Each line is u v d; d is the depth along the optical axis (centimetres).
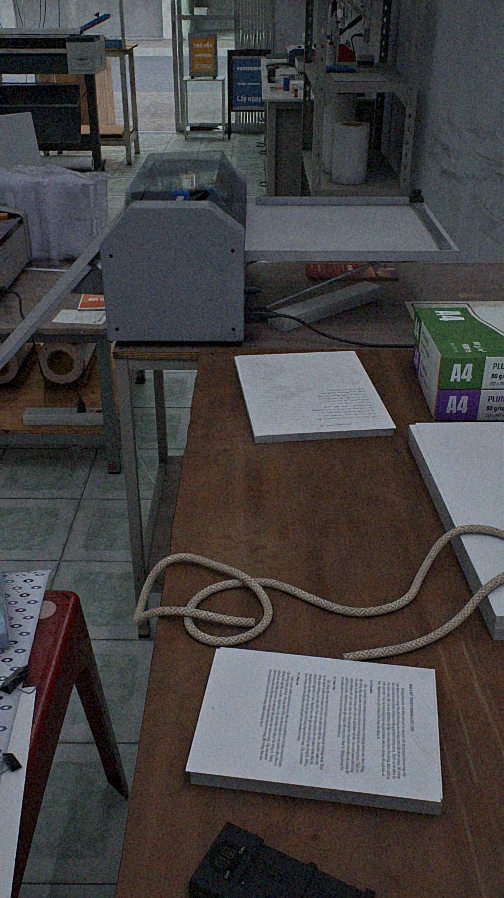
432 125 322.3
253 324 170.9
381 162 394.9
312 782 69.1
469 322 136.3
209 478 114.9
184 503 109.5
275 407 130.8
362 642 86.6
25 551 224.2
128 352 159.0
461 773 72.4
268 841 66.7
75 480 255.7
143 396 306.5
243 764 70.7
